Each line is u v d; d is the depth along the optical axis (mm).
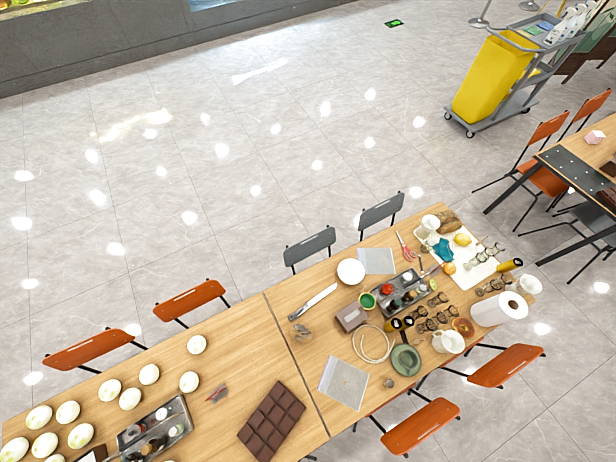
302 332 1187
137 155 2986
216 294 1540
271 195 2697
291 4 4230
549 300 2159
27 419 1140
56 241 2479
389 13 4451
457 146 2984
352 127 3154
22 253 2425
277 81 3601
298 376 1265
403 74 3638
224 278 2285
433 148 2975
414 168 2840
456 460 1689
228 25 4051
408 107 3311
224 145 3041
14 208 2664
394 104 3342
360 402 1212
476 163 2862
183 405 1187
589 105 2148
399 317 1388
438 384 1889
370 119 3216
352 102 3371
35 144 3091
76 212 2631
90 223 2568
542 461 1681
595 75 3568
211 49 4001
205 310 2158
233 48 4006
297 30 4230
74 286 2269
